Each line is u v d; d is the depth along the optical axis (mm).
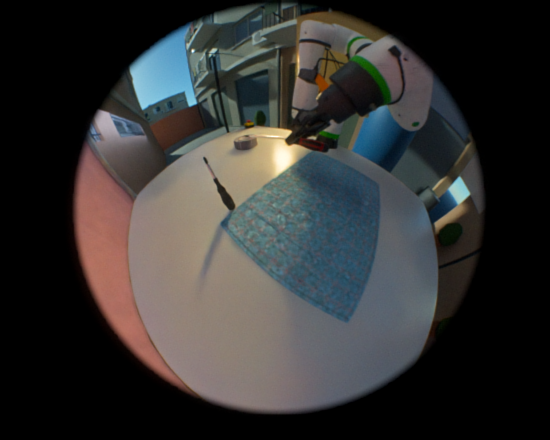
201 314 109
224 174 353
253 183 318
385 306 100
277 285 162
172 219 235
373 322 86
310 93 272
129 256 120
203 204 270
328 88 94
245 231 222
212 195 291
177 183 344
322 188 302
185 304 112
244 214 247
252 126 805
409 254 157
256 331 106
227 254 193
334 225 229
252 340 92
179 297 118
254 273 175
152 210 254
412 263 138
